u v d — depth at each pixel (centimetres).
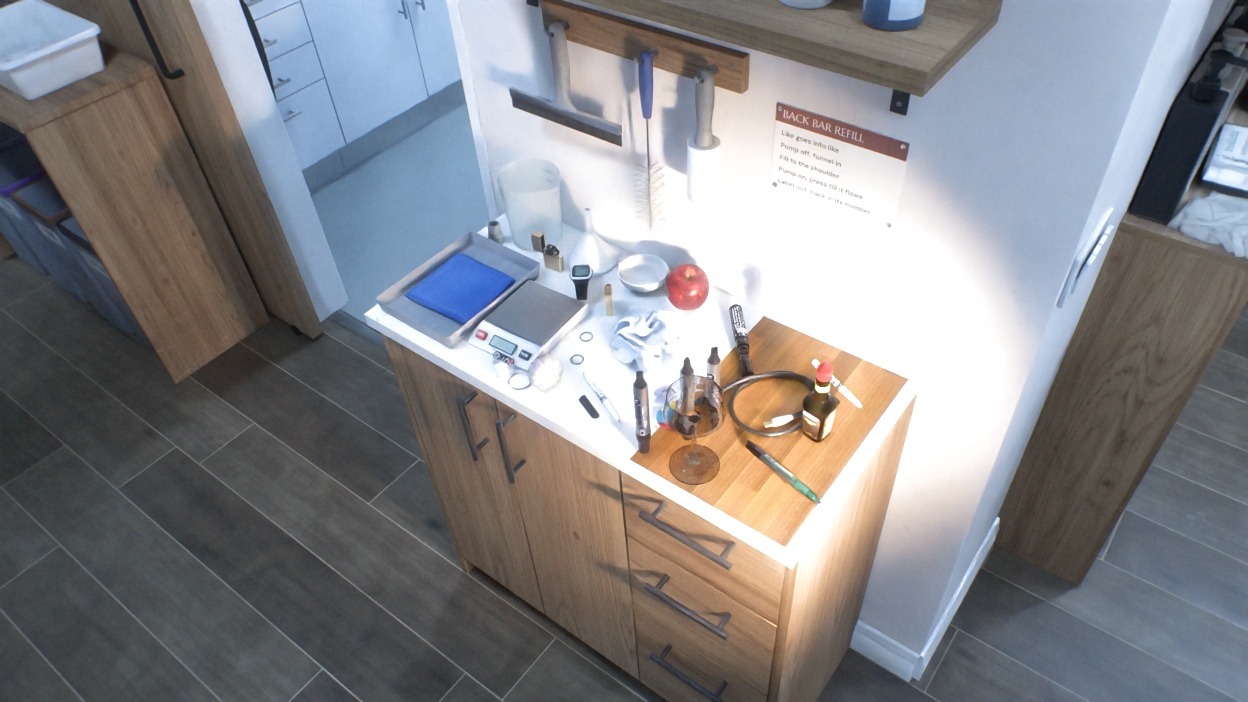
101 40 249.6
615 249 172.5
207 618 220.0
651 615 169.3
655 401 143.7
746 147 138.5
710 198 141.9
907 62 92.2
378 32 339.6
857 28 98.2
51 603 224.8
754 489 130.3
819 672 185.4
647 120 141.9
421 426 183.7
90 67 229.4
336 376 278.6
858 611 195.9
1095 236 120.6
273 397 273.2
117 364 286.7
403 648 212.1
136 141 238.5
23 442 264.3
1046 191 112.8
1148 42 95.6
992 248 122.5
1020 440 175.9
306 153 335.3
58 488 251.2
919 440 154.1
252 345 290.5
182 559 232.6
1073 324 165.0
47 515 244.6
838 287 144.3
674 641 170.0
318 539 235.3
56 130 221.4
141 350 291.0
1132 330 166.9
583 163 164.7
